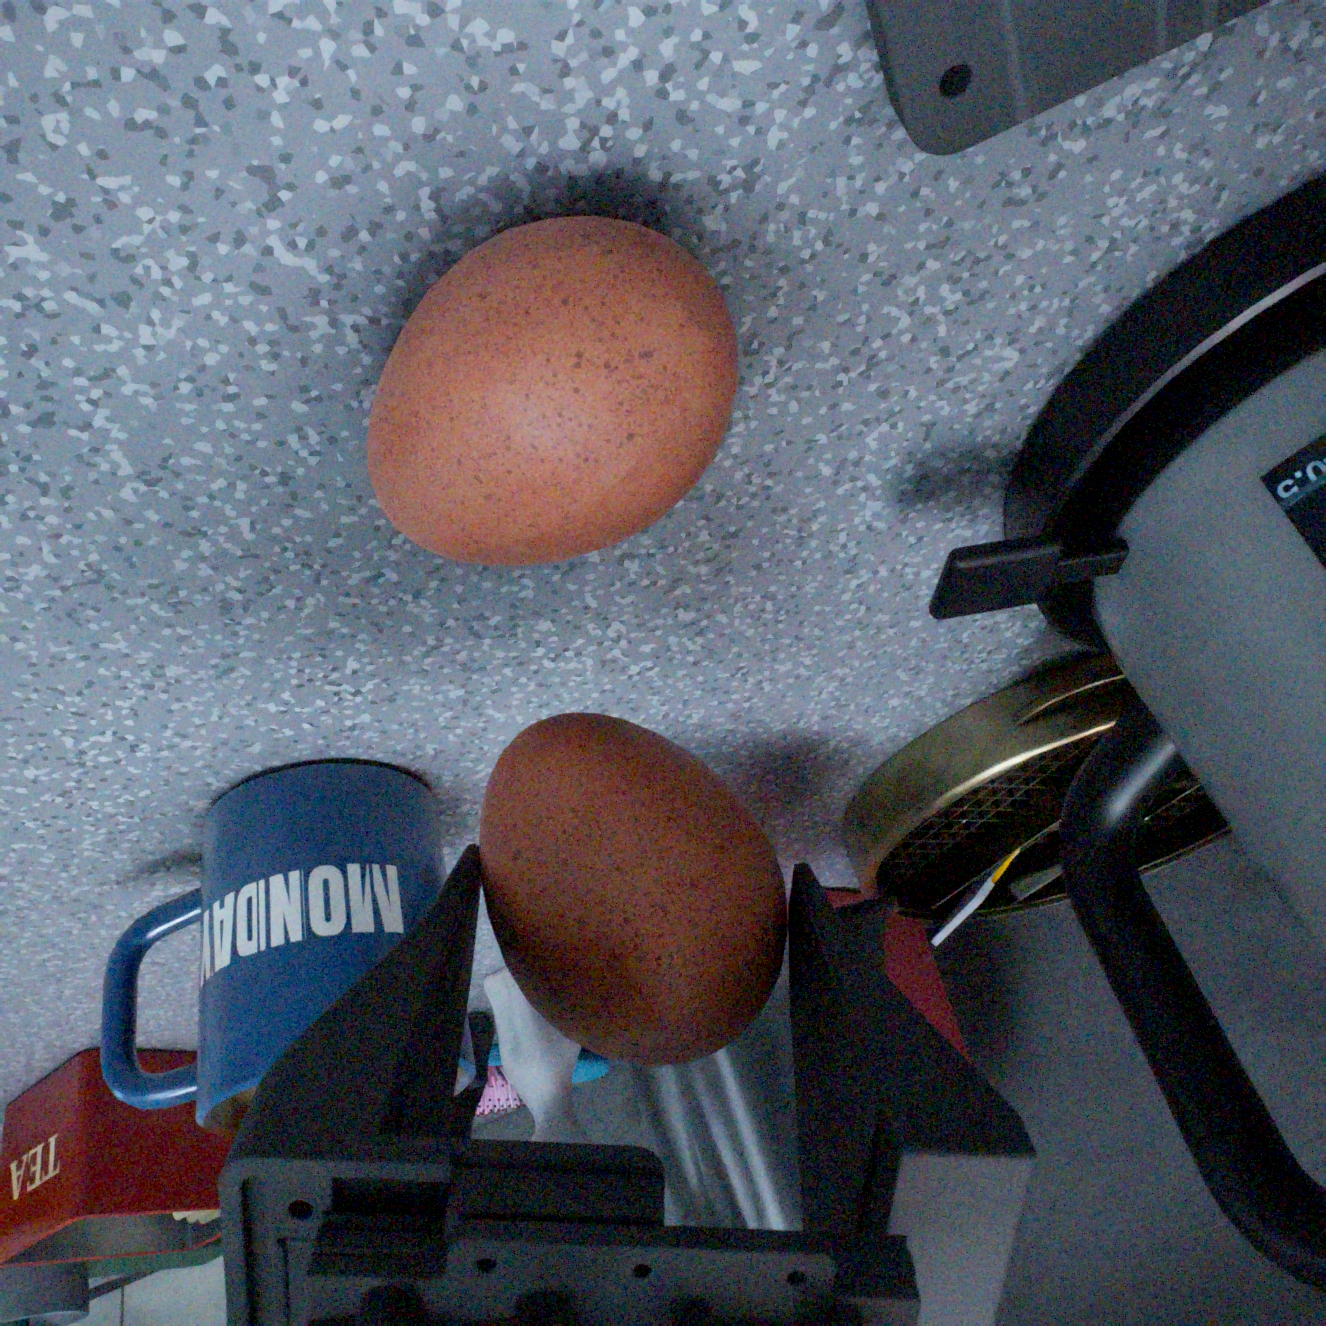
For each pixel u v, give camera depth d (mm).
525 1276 148
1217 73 225
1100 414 277
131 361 226
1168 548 274
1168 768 343
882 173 227
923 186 232
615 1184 157
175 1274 973
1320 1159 519
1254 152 243
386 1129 166
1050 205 243
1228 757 271
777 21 197
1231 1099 311
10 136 185
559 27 190
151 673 308
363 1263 149
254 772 361
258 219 206
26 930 417
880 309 257
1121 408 271
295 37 182
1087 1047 594
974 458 309
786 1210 340
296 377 237
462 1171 157
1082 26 199
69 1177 500
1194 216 254
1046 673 422
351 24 182
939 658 397
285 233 210
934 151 213
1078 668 419
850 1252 156
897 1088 177
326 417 248
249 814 353
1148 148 236
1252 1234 298
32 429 234
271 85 187
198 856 399
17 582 269
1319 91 234
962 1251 172
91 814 361
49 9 171
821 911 220
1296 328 254
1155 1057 326
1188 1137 316
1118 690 411
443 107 197
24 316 212
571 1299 150
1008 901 561
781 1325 152
